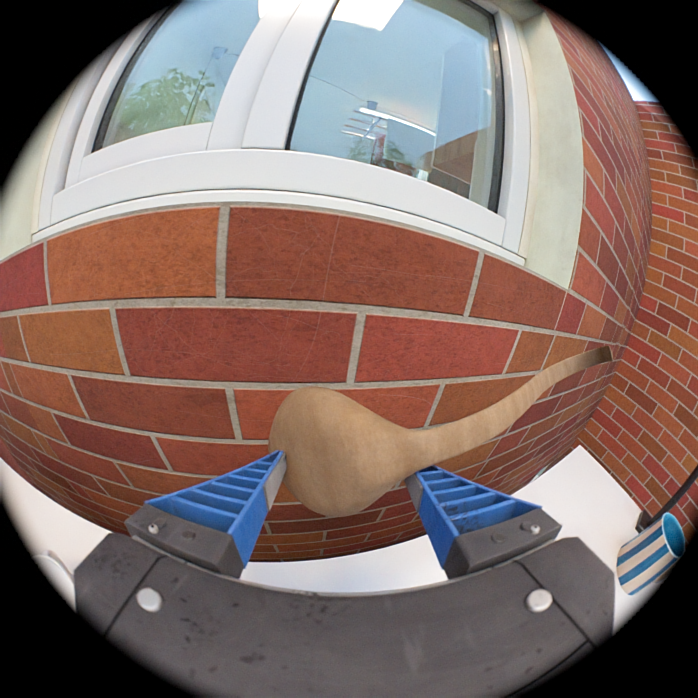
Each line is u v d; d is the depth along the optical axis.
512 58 0.124
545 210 0.272
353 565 0.145
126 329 0.133
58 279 0.082
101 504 0.203
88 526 0.066
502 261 0.204
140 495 0.214
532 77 0.147
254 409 0.201
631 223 0.271
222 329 0.162
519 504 0.055
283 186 0.206
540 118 0.199
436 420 0.280
